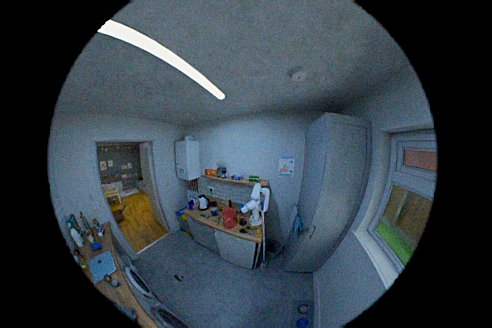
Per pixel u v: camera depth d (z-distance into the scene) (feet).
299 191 3.686
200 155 5.462
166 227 4.559
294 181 3.735
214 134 4.922
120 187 7.441
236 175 4.395
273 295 1.449
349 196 1.549
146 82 1.190
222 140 4.779
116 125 1.900
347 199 1.574
